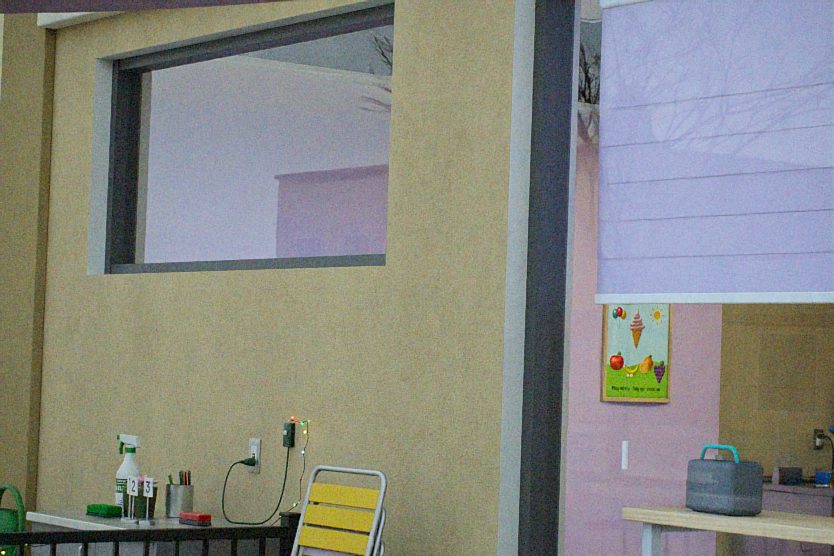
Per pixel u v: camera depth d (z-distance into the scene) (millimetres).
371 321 6456
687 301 5747
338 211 9333
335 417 6588
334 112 9329
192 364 7331
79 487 7972
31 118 8376
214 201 8947
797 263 5435
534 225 5952
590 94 10005
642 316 10411
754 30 5593
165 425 7463
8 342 8435
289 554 6510
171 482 7034
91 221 8036
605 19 6088
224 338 7165
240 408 7055
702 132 5736
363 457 6451
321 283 6695
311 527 6167
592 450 10216
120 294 7791
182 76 8862
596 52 9541
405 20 6397
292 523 6519
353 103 9392
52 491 8154
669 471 10523
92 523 6651
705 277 5708
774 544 10516
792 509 10429
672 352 10549
